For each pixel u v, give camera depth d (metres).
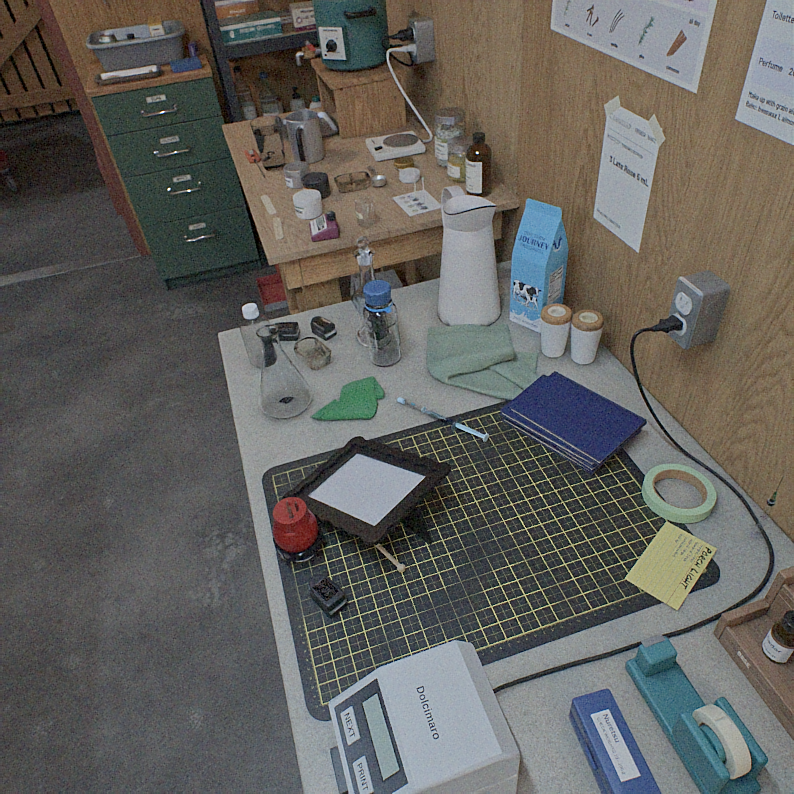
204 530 2.001
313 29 2.611
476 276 1.314
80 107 2.881
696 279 0.950
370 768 0.659
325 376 1.313
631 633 0.864
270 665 1.664
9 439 2.386
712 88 0.868
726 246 0.919
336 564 0.977
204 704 1.605
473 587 0.930
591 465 1.048
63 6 2.624
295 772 1.474
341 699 0.719
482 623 0.888
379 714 0.684
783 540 0.949
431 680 0.698
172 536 1.995
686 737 0.719
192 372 2.592
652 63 0.964
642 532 0.975
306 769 0.774
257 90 3.029
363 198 1.587
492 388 1.231
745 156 0.845
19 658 1.740
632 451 1.098
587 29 1.094
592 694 0.761
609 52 1.054
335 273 1.518
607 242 1.207
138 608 1.819
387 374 1.301
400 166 1.673
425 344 1.364
